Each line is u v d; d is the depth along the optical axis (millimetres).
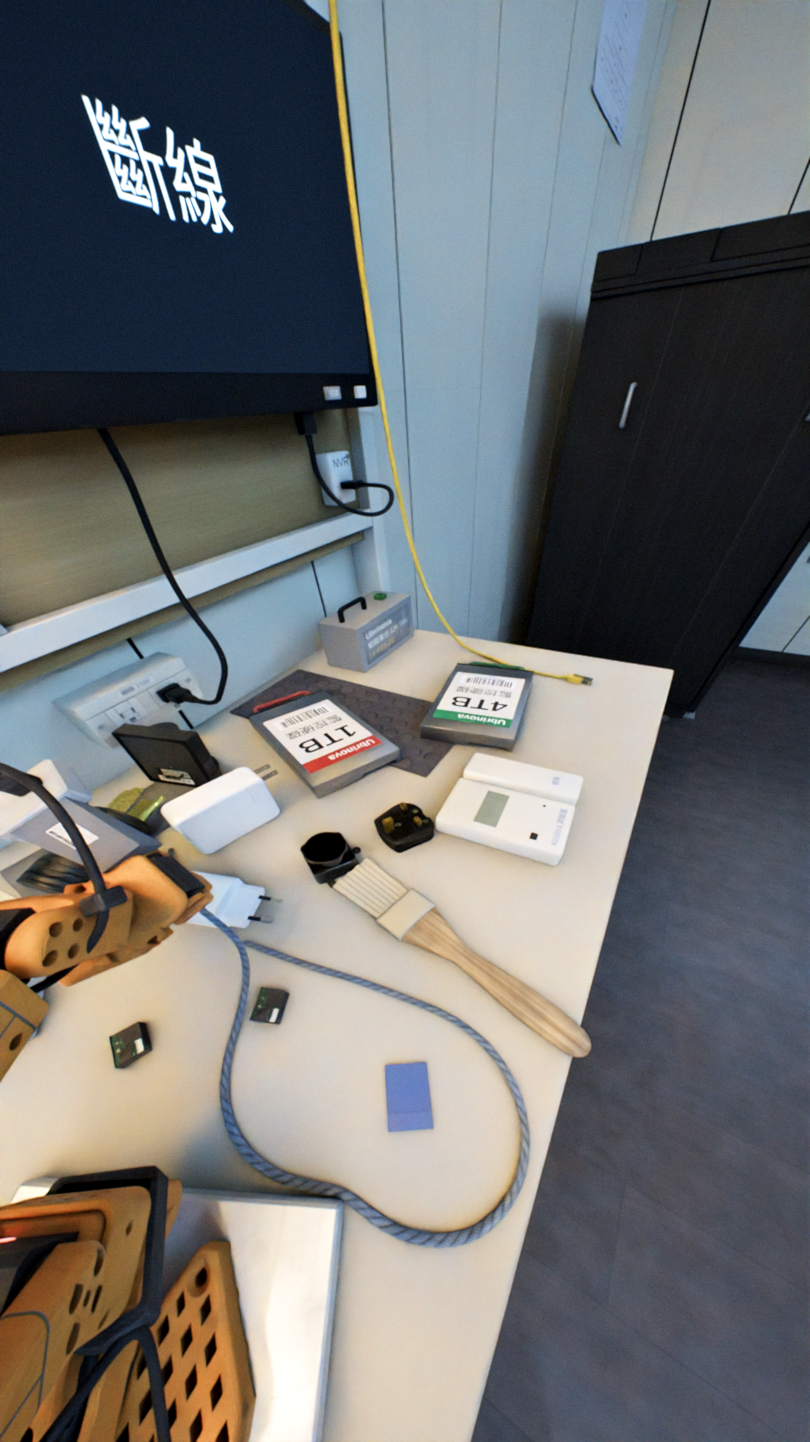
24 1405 104
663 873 1112
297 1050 268
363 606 627
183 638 502
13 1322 112
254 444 454
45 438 313
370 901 337
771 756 1429
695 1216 652
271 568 536
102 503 358
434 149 548
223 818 371
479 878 356
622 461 1076
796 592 1656
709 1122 734
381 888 347
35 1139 242
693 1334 572
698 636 1306
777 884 1069
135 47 238
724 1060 799
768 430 924
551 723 517
